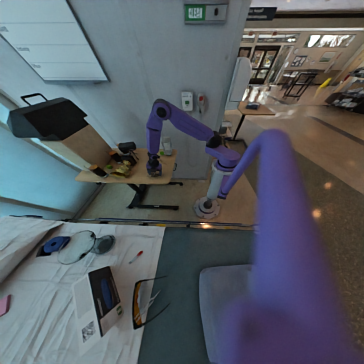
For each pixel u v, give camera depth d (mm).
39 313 437
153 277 510
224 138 1759
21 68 648
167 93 731
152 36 526
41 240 614
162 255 569
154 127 429
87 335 335
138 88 712
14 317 430
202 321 407
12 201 838
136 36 527
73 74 656
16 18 491
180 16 476
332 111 4174
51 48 567
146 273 519
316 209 1406
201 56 577
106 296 432
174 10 464
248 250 585
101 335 335
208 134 490
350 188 1640
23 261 550
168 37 527
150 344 391
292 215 61
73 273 519
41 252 537
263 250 58
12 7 467
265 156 114
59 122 559
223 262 550
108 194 1558
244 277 482
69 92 748
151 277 510
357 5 5088
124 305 451
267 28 6212
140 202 1470
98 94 753
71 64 617
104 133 1038
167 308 448
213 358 350
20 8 468
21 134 492
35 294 472
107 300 426
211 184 783
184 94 716
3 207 800
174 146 1151
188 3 443
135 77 664
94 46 561
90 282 415
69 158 681
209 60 589
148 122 410
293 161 94
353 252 1089
